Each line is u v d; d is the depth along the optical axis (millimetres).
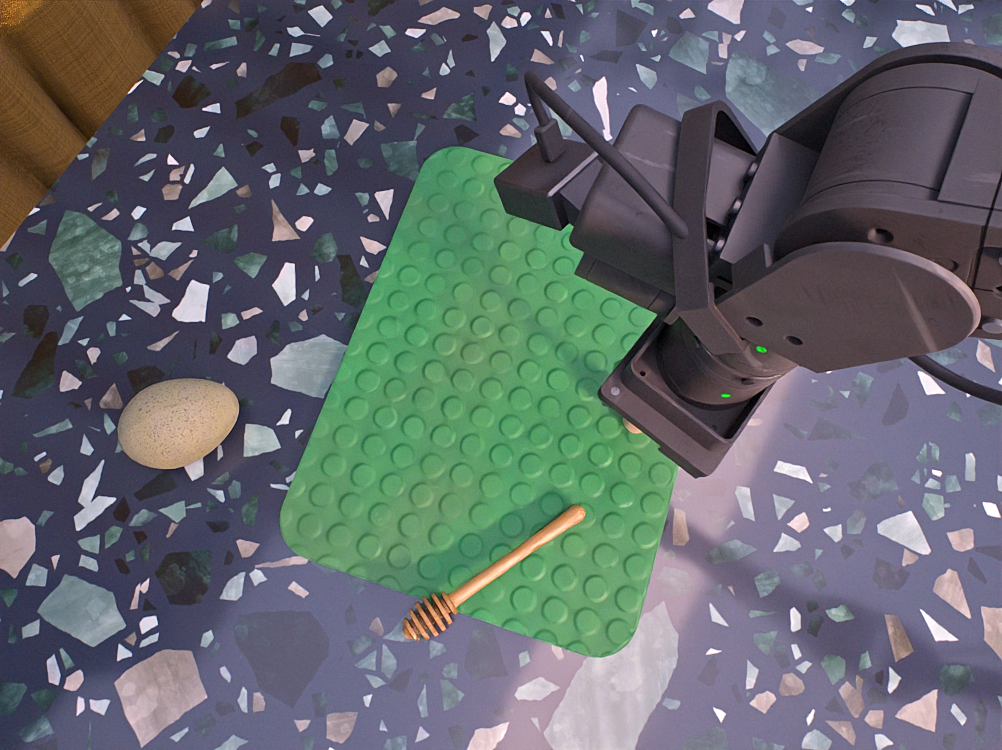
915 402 537
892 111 212
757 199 262
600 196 270
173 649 490
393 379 541
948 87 208
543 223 371
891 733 472
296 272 571
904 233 200
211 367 549
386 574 499
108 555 508
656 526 508
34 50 791
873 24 639
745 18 641
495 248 572
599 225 275
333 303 563
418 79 624
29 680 485
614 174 273
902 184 200
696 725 474
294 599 499
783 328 251
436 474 520
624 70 626
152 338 556
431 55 632
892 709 476
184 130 611
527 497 514
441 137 607
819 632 491
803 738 472
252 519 515
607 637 487
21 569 506
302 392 542
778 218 261
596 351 546
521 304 558
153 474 525
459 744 472
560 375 541
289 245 578
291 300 564
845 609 495
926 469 523
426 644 490
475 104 616
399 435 528
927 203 192
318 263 574
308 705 479
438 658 487
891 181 202
